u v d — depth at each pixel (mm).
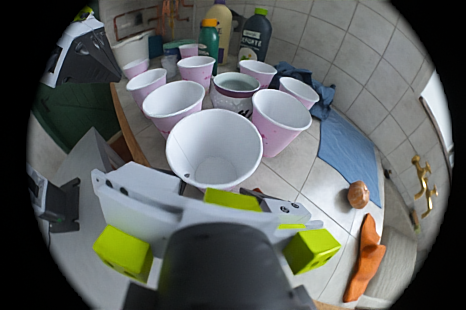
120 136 1179
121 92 283
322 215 170
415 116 130
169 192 61
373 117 298
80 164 150
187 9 432
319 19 213
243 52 345
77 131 608
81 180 134
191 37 610
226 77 197
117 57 252
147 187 56
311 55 341
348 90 326
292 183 196
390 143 274
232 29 390
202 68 219
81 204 109
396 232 248
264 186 188
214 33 218
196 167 180
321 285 99
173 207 53
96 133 224
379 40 112
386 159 314
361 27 131
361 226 157
